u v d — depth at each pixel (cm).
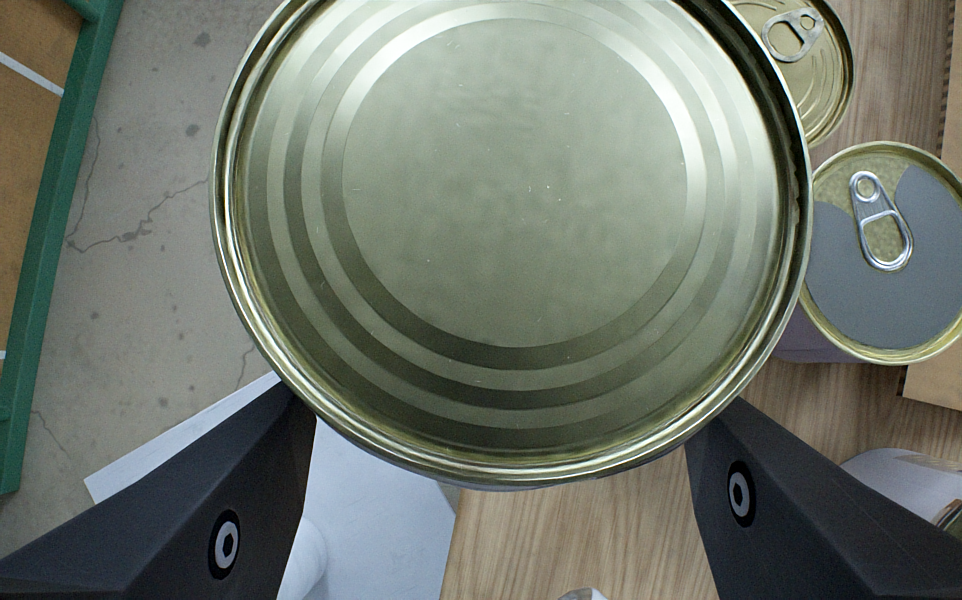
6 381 112.6
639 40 10.3
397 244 9.7
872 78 35.3
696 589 34.3
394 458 9.0
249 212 9.9
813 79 32.0
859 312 26.0
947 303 25.8
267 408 11.1
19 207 110.2
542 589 34.7
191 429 114.1
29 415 116.7
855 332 26.0
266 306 9.7
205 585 8.9
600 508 34.8
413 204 9.8
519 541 34.9
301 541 103.1
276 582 11.0
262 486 10.4
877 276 26.0
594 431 9.5
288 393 11.6
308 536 106.5
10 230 109.0
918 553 7.4
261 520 10.4
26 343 113.1
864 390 34.4
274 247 9.8
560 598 33.5
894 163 26.3
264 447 10.4
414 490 111.5
